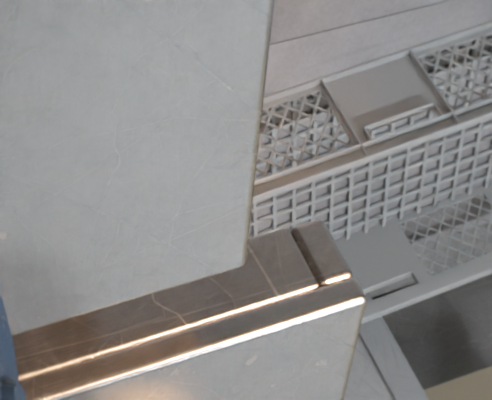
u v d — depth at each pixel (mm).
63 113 337
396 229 2126
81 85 332
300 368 487
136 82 339
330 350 486
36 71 322
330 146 1927
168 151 365
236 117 366
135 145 357
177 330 456
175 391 463
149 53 333
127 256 393
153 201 379
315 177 1702
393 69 1818
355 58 1801
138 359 447
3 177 345
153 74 339
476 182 2146
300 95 1794
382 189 2054
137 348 450
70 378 440
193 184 380
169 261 404
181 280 414
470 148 2079
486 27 1858
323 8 1700
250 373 475
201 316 460
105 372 443
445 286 2059
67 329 453
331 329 475
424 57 1831
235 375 472
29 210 360
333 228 2091
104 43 324
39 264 379
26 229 365
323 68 1789
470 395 2182
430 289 2056
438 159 2066
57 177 354
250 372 474
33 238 369
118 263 394
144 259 398
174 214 387
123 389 448
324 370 496
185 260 407
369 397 2038
